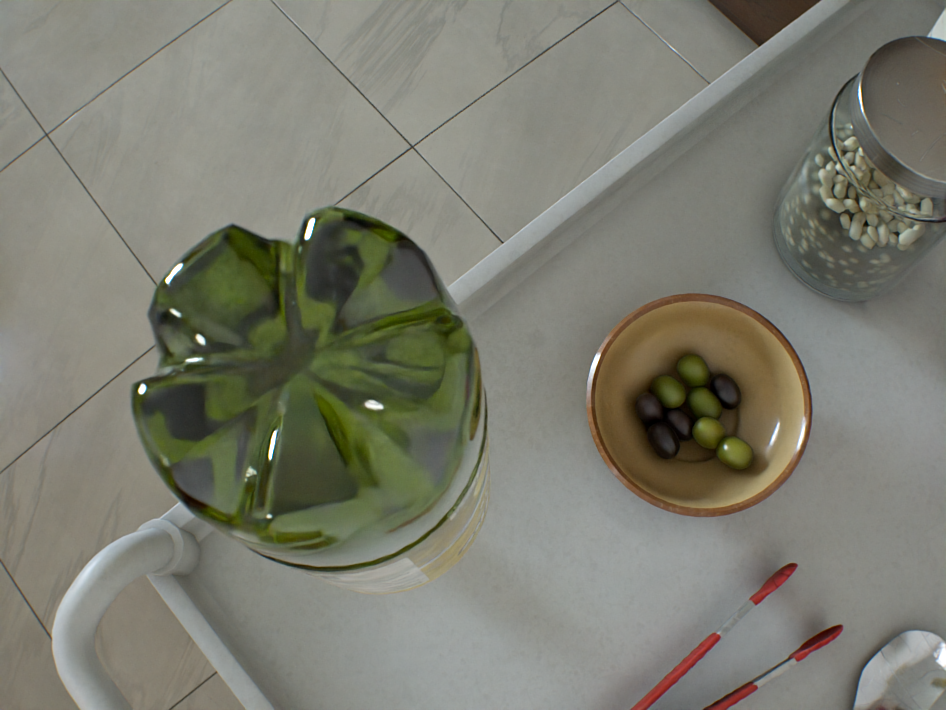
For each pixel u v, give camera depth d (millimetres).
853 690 498
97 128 1403
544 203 1353
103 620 1205
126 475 1257
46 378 1296
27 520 1241
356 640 511
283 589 519
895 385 544
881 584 513
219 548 525
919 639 494
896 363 547
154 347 1306
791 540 521
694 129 583
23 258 1346
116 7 1465
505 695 502
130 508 1245
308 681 505
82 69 1434
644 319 522
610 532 524
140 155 1388
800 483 530
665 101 1396
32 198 1373
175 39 1445
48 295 1329
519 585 518
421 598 516
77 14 1464
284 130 1393
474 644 509
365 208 1355
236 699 1177
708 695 499
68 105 1416
